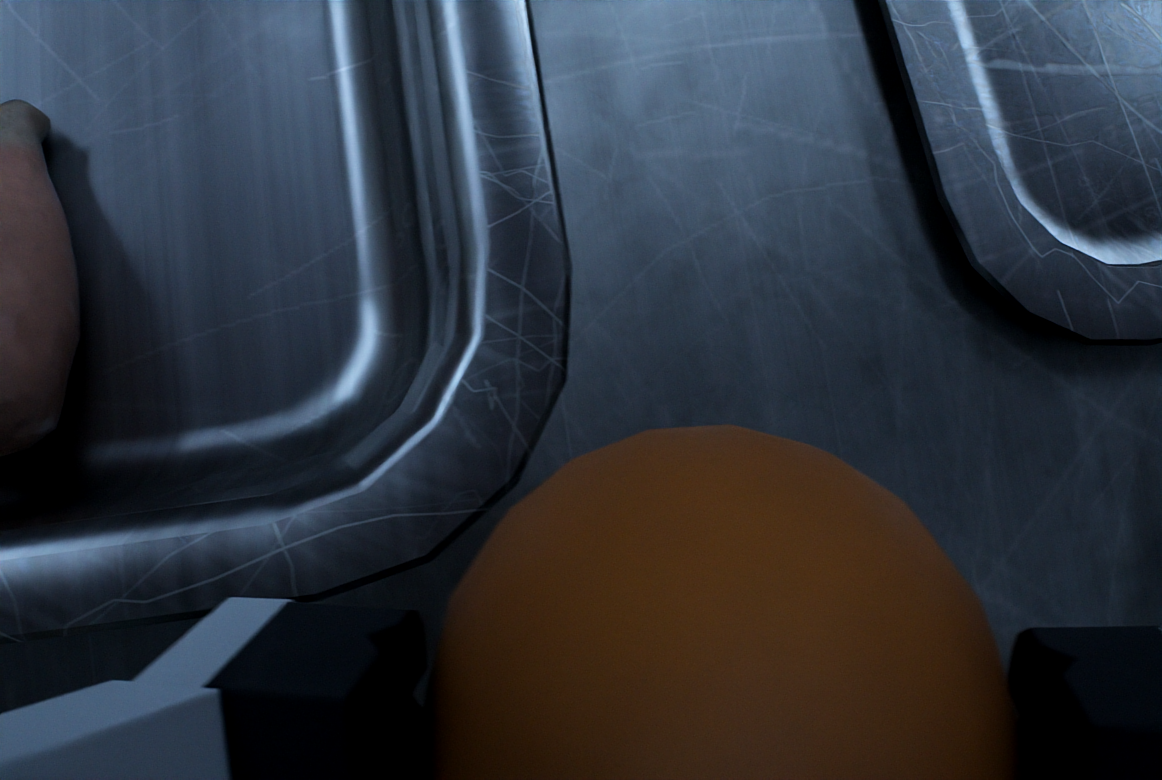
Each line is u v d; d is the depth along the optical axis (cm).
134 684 6.4
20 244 17.6
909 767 5.3
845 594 6.0
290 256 20.3
